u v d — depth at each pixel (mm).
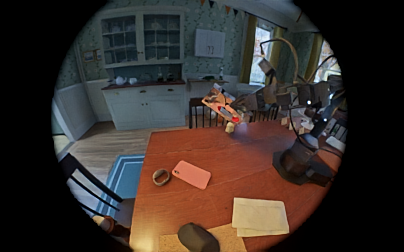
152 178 356
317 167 320
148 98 1642
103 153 1244
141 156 1300
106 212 630
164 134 608
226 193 320
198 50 1705
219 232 211
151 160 432
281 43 2097
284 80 2651
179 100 1795
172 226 223
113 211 657
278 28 1759
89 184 811
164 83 1572
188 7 1441
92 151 1234
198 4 1442
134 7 1038
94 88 1680
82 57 1345
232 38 1873
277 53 2068
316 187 286
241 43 1956
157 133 612
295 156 359
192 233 176
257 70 2478
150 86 1560
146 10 1123
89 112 1772
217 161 450
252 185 342
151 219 231
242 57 2096
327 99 177
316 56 1546
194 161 446
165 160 440
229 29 1772
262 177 369
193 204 285
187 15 1512
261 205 258
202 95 2347
